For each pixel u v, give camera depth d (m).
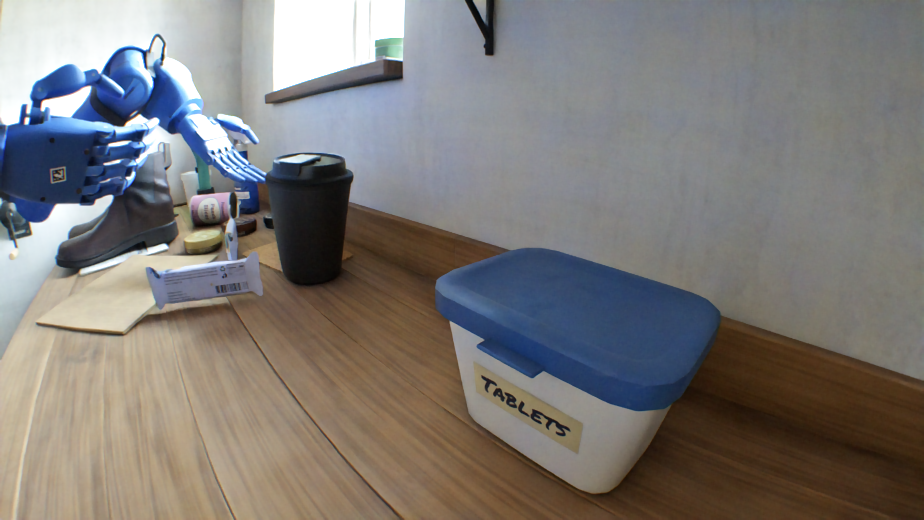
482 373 0.247
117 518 0.145
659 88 0.294
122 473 0.180
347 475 0.227
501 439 0.261
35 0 0.518
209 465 0.212
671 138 0.299
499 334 0.210
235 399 0.285
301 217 0.462
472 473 0.235
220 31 1.028
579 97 0.350
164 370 0.303
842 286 0.215
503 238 0.462
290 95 0.769
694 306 0.219
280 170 0.444
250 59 1.031
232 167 0.544
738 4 0.223
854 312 0.209
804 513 0.159
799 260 0.240
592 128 0.350
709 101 0.267
